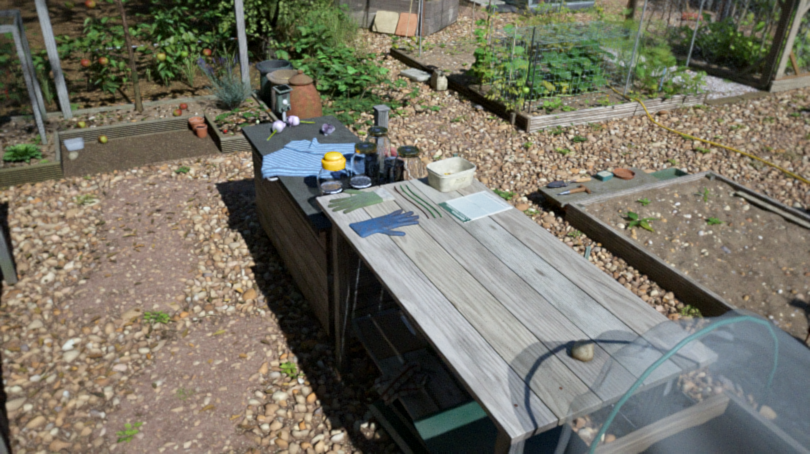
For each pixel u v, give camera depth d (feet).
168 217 11.502
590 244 11.237
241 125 14.556
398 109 17.329
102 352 8.369
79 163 13.564
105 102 17.014
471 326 5.073
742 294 9.456
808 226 11.289
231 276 9.946
